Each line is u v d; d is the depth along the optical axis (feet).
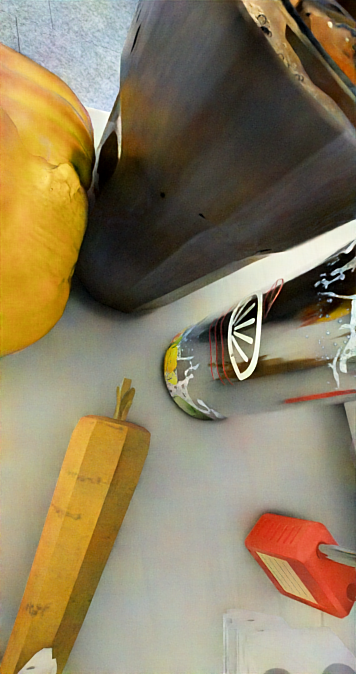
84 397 0.589
